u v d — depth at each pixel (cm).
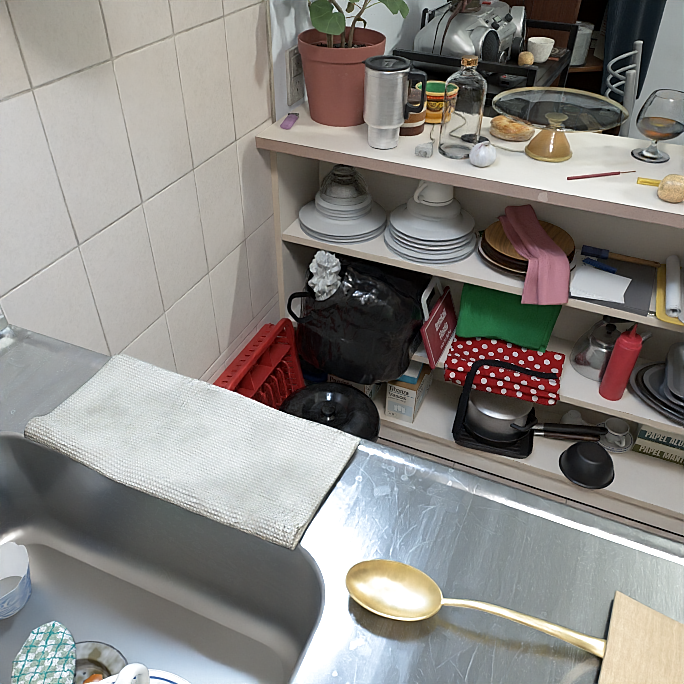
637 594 55.4
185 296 124.1
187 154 112.7
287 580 62.3
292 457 66.3
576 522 60.8
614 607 53.3
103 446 66.6
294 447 67.3
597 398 147.3
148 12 94.7
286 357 168.3
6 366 77.9
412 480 64.8
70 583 71.7
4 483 72.8
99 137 92.0
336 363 153.7
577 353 153.1
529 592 55.3
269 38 128.2
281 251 156.4
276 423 69.5
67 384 75.5
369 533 59.8
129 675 51.7
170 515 64.9
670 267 136.3
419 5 211.3
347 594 55.0
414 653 51.1
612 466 160.4
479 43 180.6
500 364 154.1
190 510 61.1
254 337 157.6
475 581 56.1
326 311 147.7
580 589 55.6
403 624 53.0
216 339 140.4
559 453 168.7
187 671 64.3
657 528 161.5
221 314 139.5
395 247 145.0
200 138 115.1
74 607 69.5
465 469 176.1
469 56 115.9
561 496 168.6
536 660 50.8
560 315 161.1
